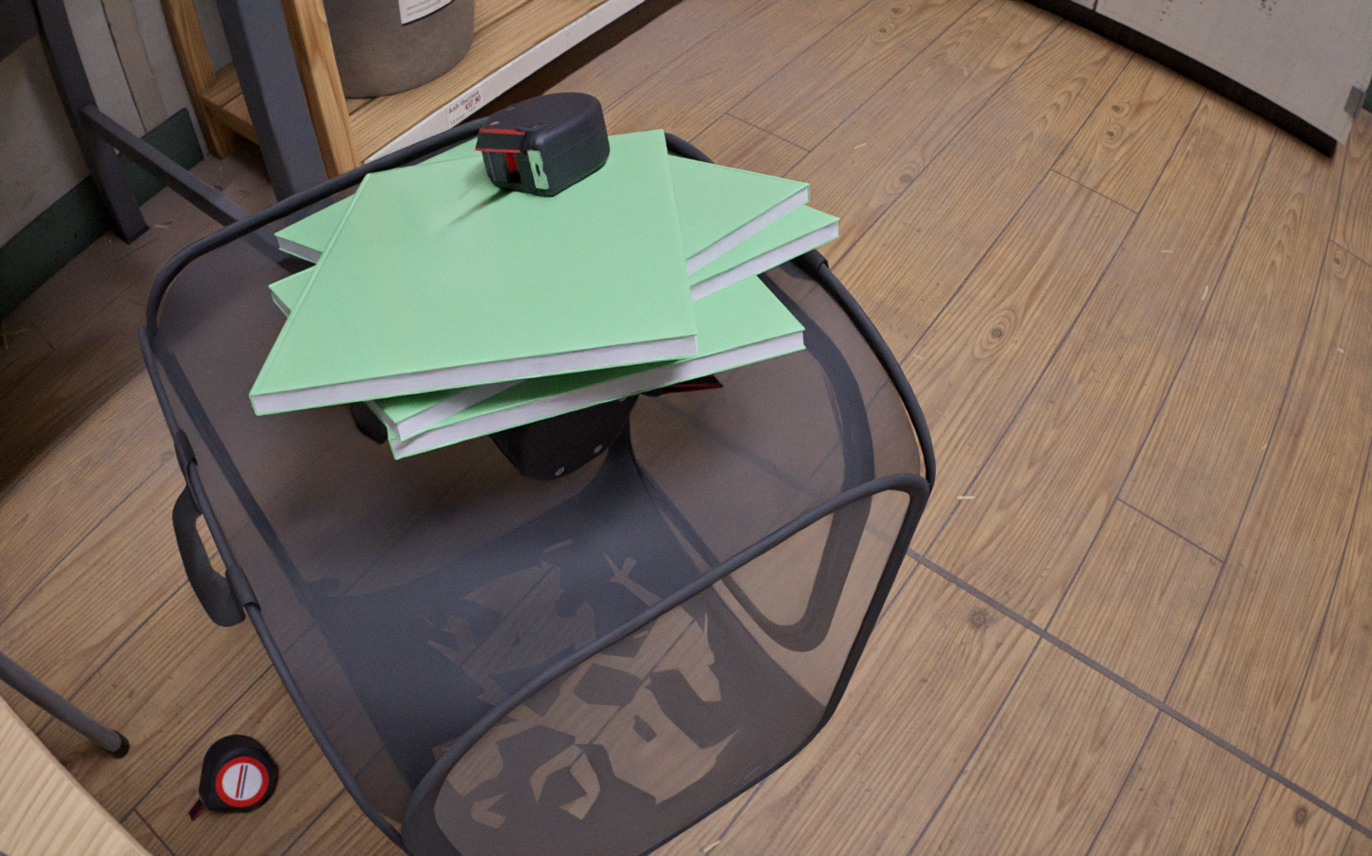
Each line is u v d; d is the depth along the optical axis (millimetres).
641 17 1537
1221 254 1247
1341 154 1425
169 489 997
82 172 1162
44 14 917
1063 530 988
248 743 786
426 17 1139
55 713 695
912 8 1582
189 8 1132
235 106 1207
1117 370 1117
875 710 875
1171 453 1048
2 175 1045
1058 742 854
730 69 1451
